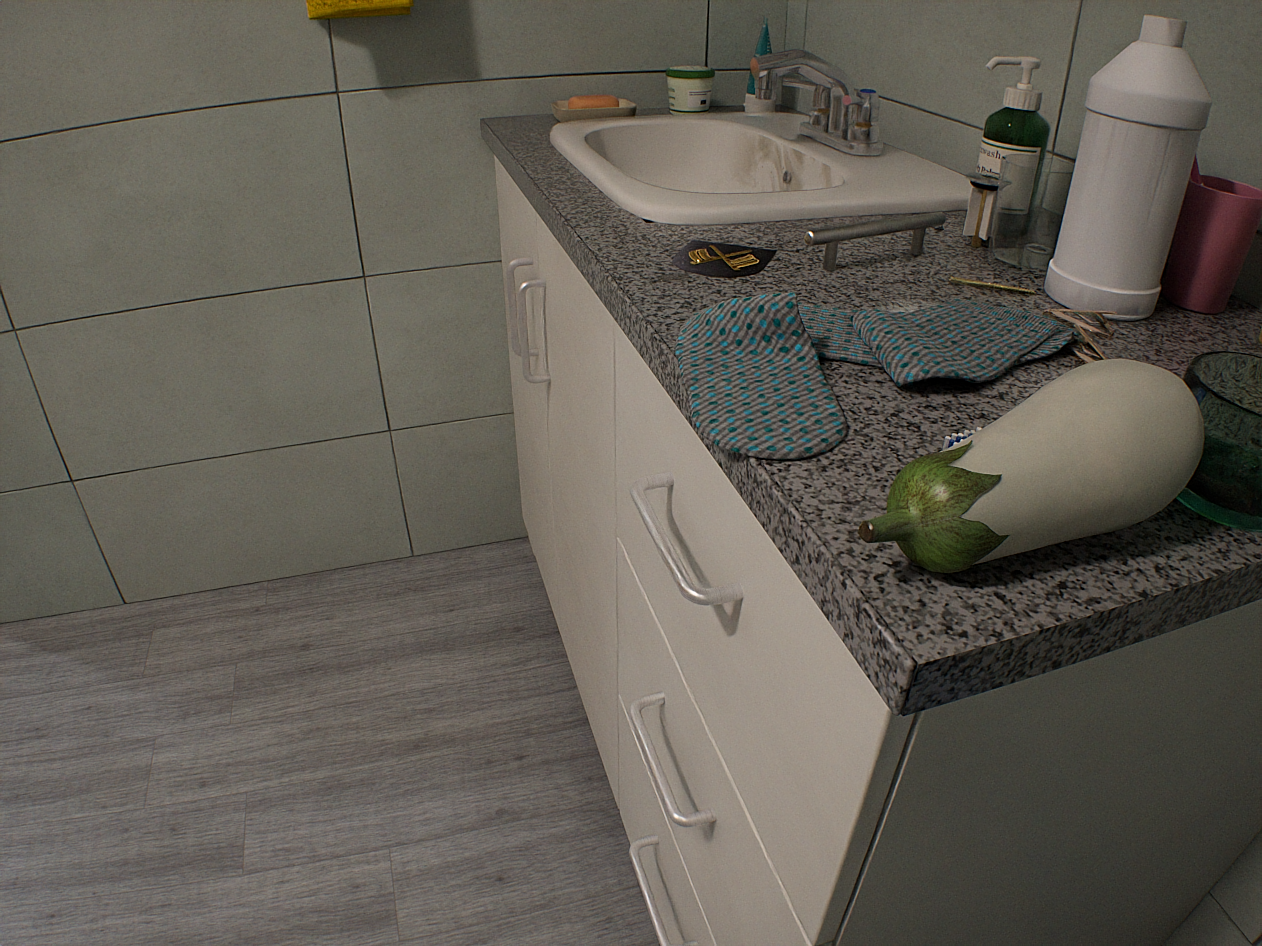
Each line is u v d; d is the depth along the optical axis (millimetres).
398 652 1468
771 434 433
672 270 656
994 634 313
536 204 896
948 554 321
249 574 1606
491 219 1367
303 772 1243
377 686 1399
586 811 1197
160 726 1305
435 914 1054
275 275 1311
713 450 473
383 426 1518
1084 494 320
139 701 1349
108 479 1408
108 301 1246
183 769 1235
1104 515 327
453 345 1472
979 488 315
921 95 1020
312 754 1273
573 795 1221
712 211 758
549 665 1446
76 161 1118
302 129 1201
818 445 424
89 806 1161
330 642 1486
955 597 332
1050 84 804
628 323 606
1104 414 323
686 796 708
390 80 1201
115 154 1133
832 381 494
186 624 1516
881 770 368
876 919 469
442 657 1460
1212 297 593
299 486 1534
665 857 838
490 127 1200
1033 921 575
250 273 1296
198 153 1172
